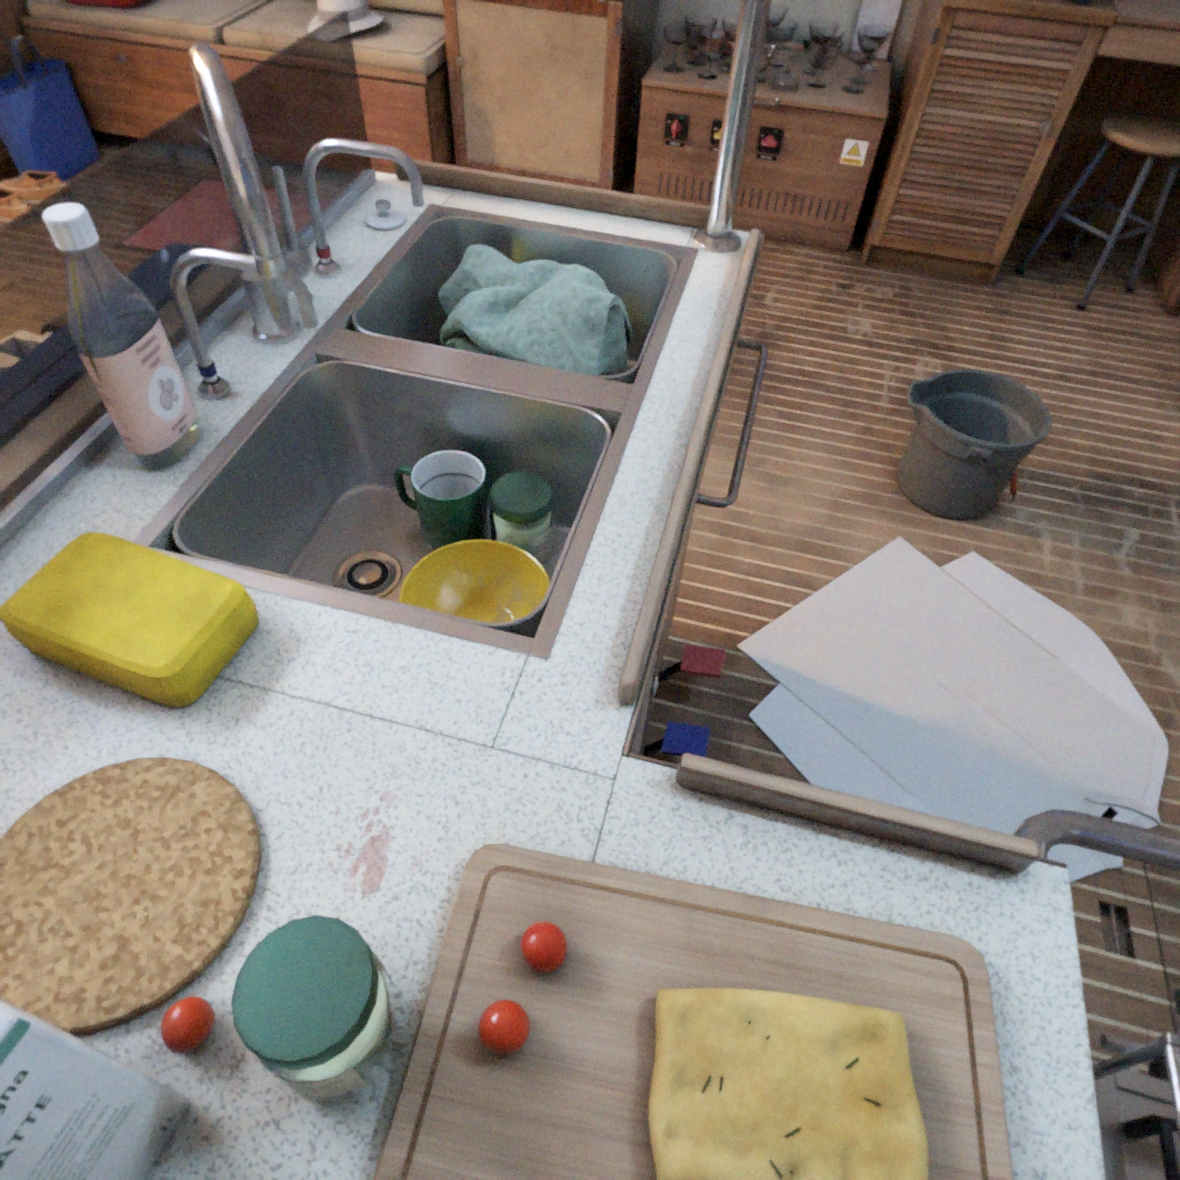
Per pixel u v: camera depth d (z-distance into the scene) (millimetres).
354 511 956
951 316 2681
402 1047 455
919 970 479
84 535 631
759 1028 437
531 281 998
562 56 2699
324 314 925
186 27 2830
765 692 1696
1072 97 2365
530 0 2600
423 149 2892
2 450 789
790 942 486
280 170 833
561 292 948
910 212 2710
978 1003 468
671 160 2863
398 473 895
